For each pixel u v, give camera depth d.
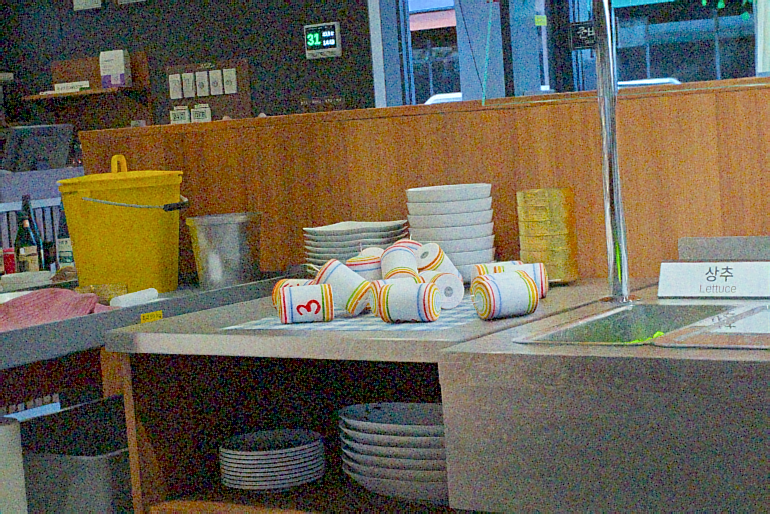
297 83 7.398
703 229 2.314
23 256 4.458
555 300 2.157
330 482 2.291
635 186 2.369
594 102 2.393
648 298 2.104
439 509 2.086
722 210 2.294
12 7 8.445
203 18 7.690
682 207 2.329
